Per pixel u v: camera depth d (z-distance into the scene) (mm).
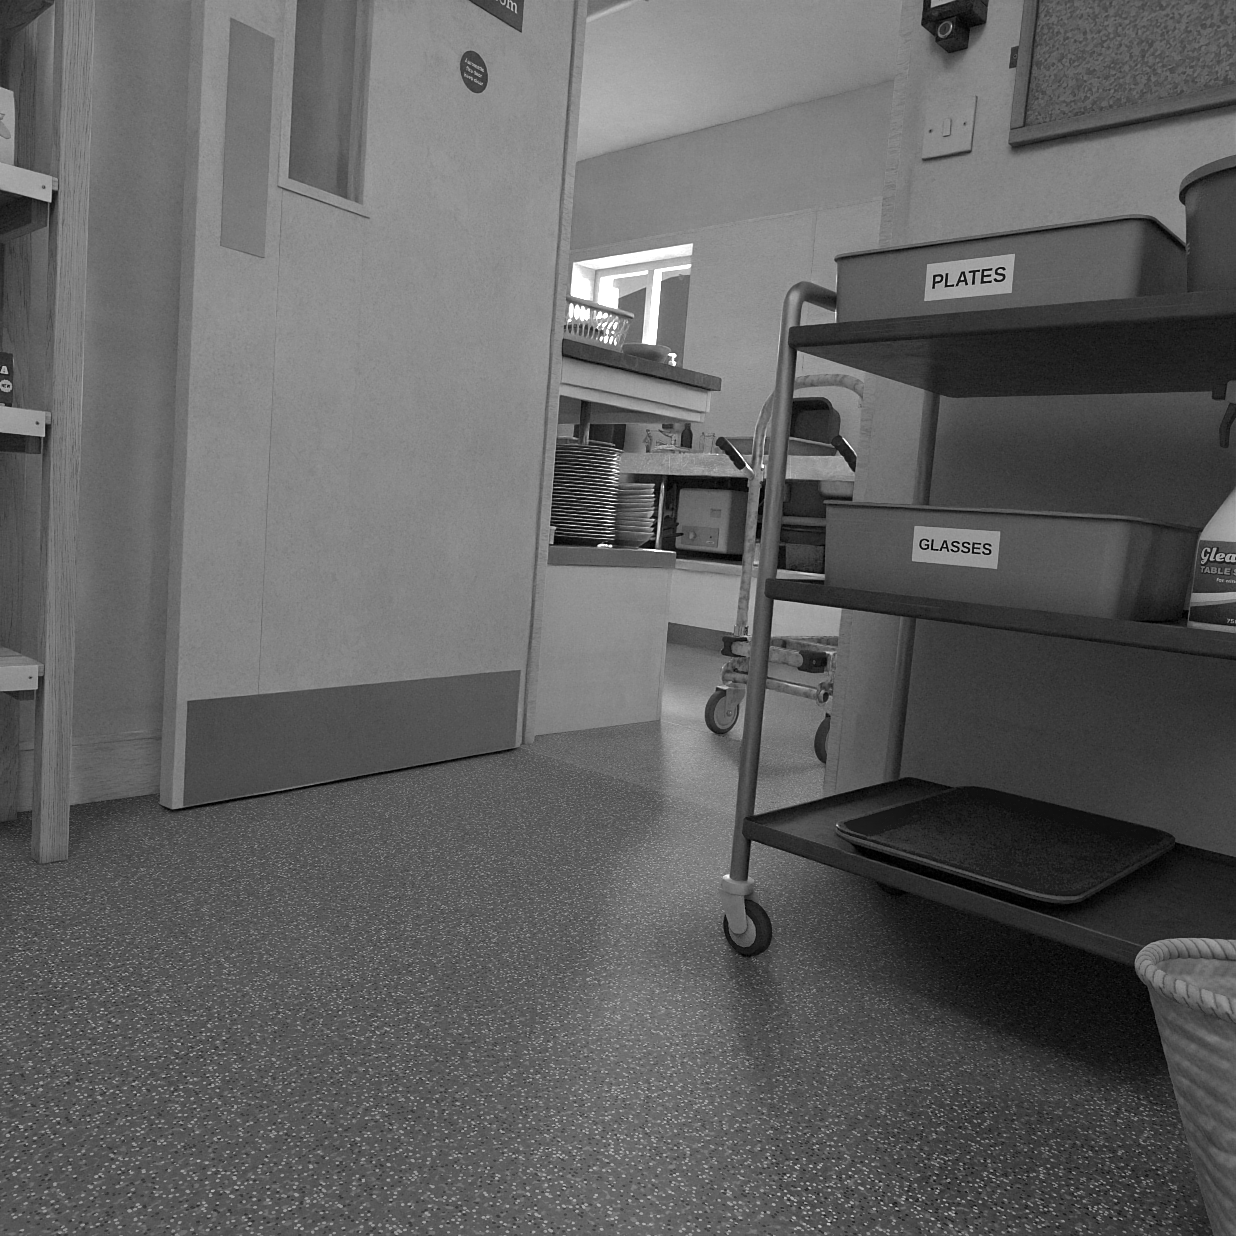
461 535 2278
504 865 1688
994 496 1654
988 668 1664
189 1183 856
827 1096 1068
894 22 4274
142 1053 1045
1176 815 1477
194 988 1190
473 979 1269
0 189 1384
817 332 1284
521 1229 833
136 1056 1039
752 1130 996
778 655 2692
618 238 6018
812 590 1293
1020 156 1619
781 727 3088
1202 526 1450
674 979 1314
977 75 1665
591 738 2719
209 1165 881
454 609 2288
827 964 1398
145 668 1896
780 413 1346
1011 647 1638
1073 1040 1235
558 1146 946
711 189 5544
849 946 1466
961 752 1698
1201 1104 755
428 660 2245
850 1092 1079
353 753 2112
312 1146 918
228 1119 947
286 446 1905
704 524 5255
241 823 1794
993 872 1231
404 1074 1045
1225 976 846
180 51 1810
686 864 1765
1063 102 1561
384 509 2101
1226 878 1323
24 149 1607
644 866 1738
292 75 1821
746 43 4562
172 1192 843
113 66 1736
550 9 2300
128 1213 815
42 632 1505
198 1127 932
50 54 1668
